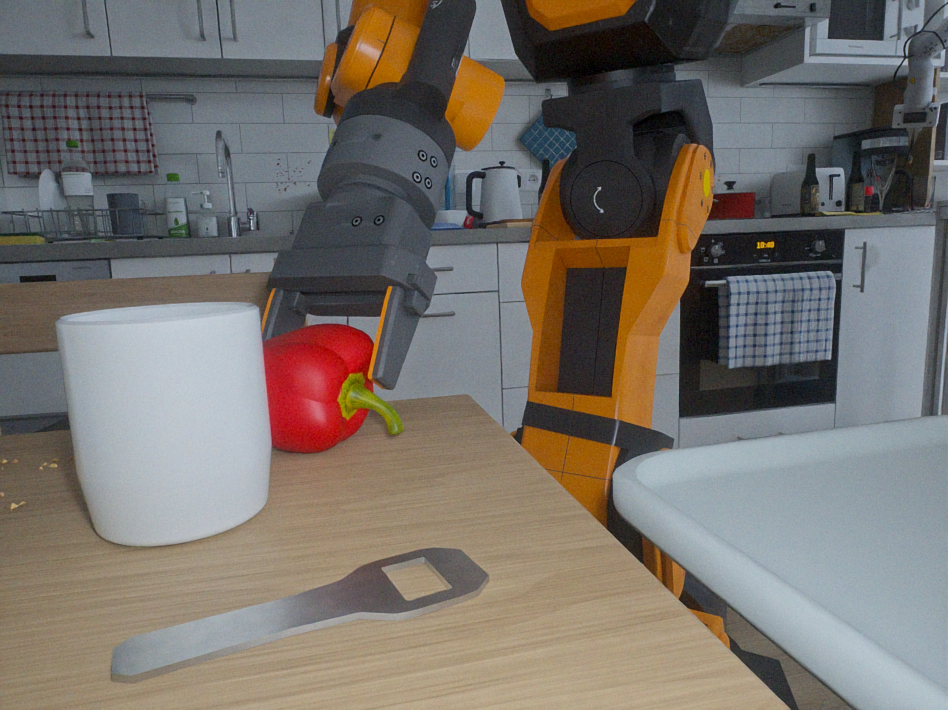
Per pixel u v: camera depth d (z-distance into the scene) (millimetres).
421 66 445
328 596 228
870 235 2235
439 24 459
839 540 283
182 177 2276
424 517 297
